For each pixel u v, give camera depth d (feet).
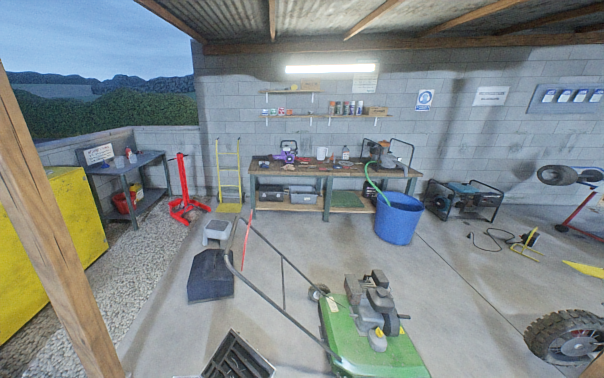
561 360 3.892
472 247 7.408
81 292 3.008
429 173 10.129
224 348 4.402
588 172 7.755
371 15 5.891
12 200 2.295
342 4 5.469
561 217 9.146
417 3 5.370
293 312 5.244
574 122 8.877
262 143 10.278
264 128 10.016
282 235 8.172
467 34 8.126
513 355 4.327
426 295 5.648
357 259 6.924
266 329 4.866
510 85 8.598
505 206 10.100
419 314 5.160
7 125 2.150
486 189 10.176
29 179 2.350
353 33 7.287
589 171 7.731
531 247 7.374
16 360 4.344
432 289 5.821
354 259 6.926
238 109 9.806
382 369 3.674
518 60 8.283
